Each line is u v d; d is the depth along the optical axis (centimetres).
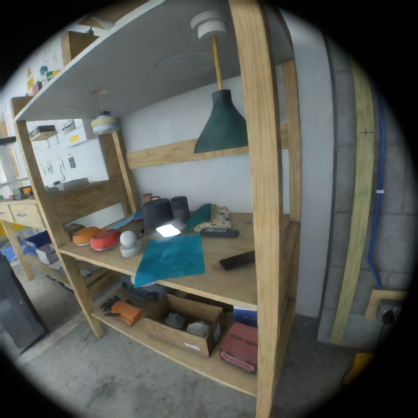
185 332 74.1
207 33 36.1
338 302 74.8
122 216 157.3
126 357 98.6
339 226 67.4
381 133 50.3
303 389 69.6
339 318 76.1
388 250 60.6
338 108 55.3
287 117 70.2
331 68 56.0
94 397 78.4
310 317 103.2
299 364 80.5
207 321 90.2
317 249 89.5
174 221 102.1
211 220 84.2
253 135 30.1
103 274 130.1
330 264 73.9
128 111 108.2
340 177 62.1
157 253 71.4
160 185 125.1
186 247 72.4
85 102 76.5
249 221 84.0
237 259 57.2
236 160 94.7
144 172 128.1
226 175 100.0
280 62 65.3
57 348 107.0
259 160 31.0
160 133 111.2
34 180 81.6
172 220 104.1
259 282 39.2
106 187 125.3
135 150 125.3
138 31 36.9
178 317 88.9
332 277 74.8
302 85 69.8
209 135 40.6
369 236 63.0
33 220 104.7
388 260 61.5
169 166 116.2
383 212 58.4
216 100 41.2
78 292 101.2
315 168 78.4
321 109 69.6
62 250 89.1
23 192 150.1
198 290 49.6
